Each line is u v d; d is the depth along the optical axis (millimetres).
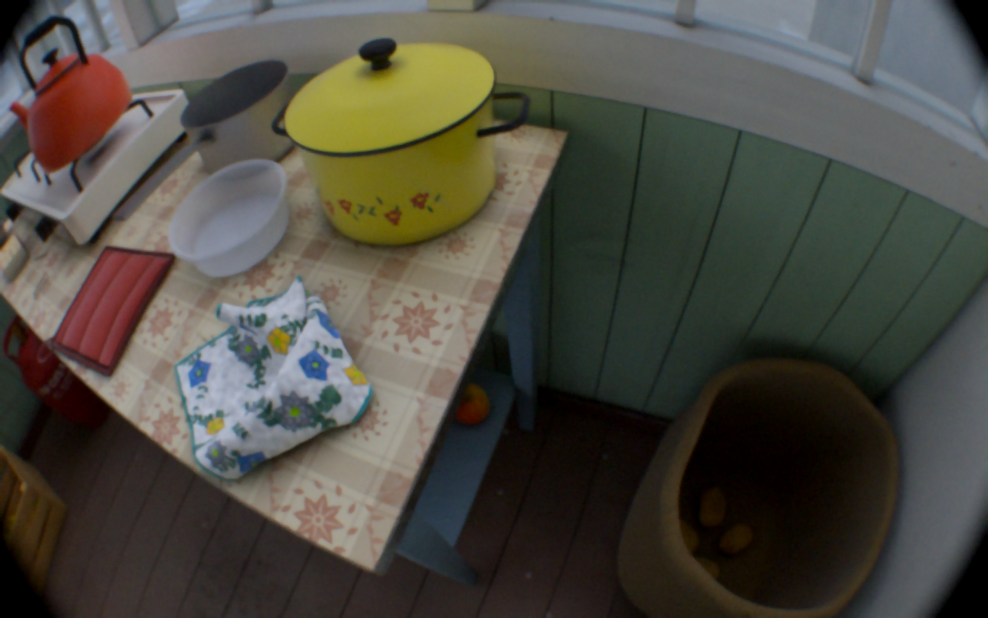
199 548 977
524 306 738
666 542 554
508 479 1074
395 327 416
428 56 421
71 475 1075
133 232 536
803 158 474
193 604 880
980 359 414
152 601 868
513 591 919
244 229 506
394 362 396
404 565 966
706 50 430
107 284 465
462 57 433
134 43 668
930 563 377
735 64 427
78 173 545
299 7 591
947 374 501
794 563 761
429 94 388
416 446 352
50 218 484
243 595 910
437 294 433
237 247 432
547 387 1132
